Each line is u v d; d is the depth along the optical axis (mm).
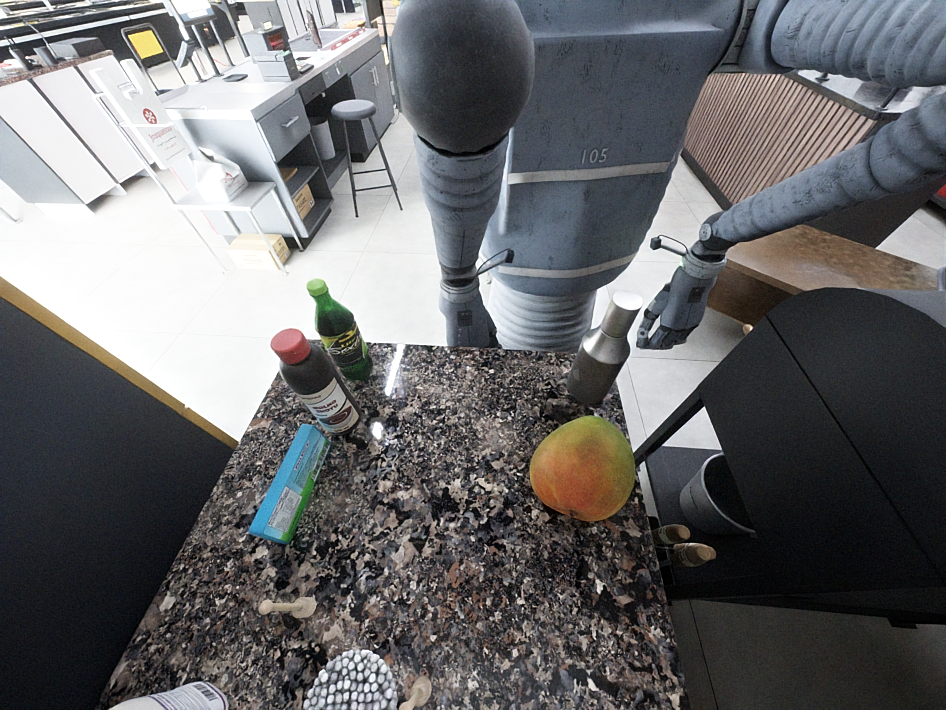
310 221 2481
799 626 1071
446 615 412
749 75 2423
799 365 641
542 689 370
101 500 425
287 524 456
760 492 714
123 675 382
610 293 2094
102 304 2114
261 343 1881
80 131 2711
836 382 568
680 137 641
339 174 3183
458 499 498
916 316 464
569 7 520
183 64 2110
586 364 527
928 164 383
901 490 470
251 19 5851
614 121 604
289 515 458
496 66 219
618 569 439
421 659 387
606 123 605
